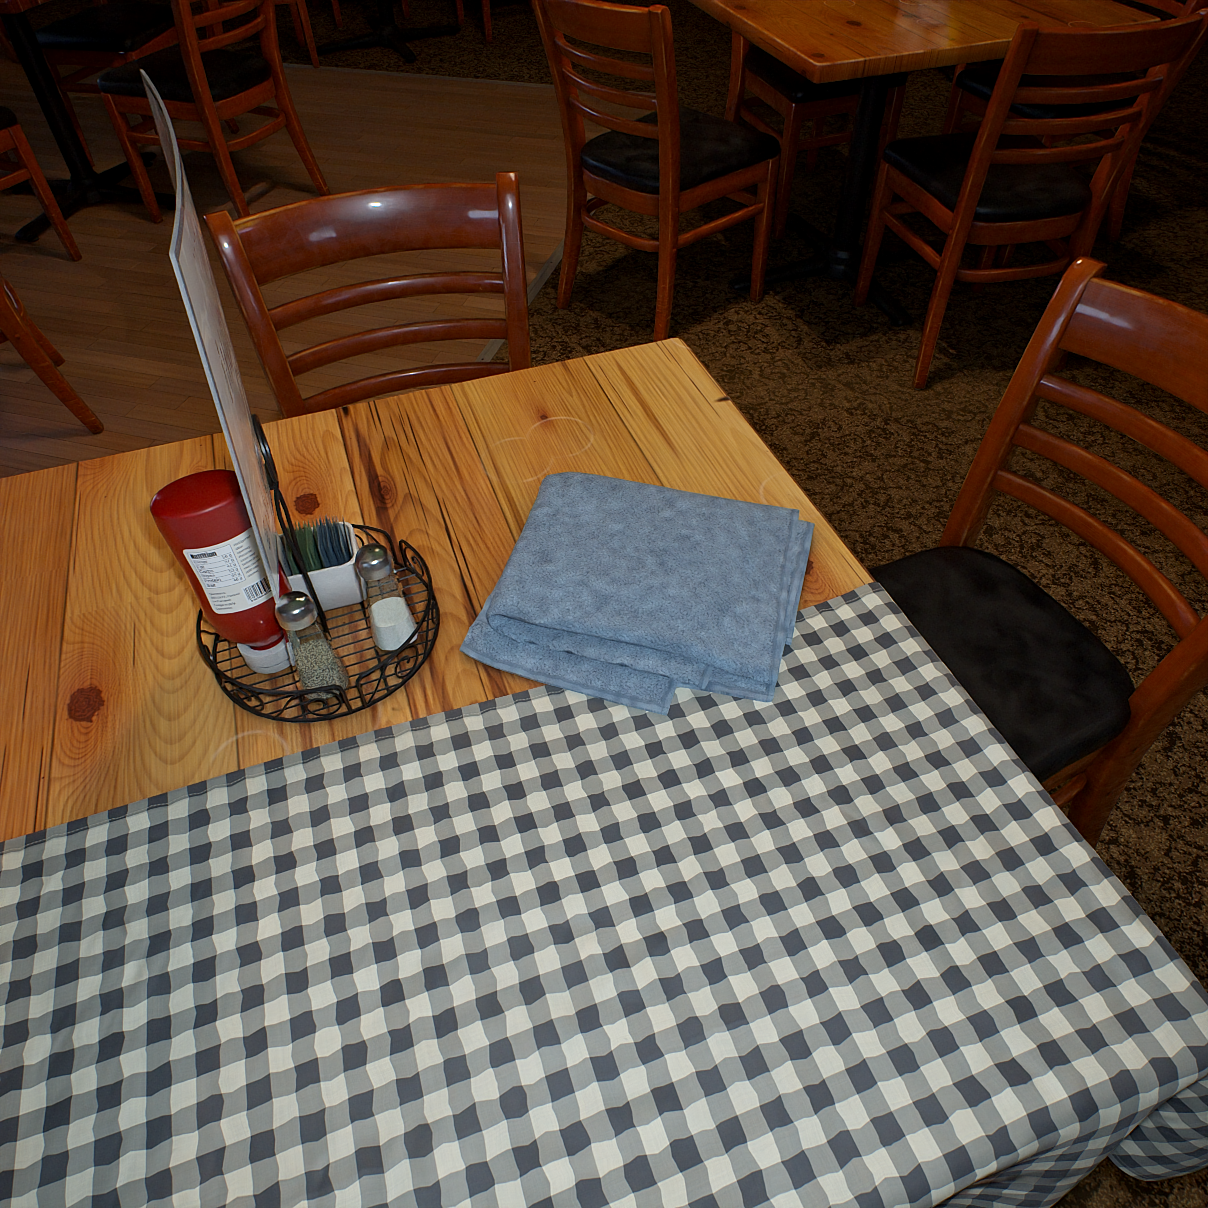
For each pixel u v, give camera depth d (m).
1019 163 1.963
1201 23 1.774
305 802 0.670
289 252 1.230
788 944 0.591
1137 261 2.814
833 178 3.296
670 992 0.571
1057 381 1.099
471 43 4.531
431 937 0.598
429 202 1.259
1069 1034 0.549
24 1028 0.562
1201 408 0.989
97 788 0.683
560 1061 0.544
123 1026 0.562
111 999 0.573
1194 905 1.374
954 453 2.157
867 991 0.569
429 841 0.647
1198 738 1.584
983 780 0.673
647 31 1.888
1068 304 1.052
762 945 0.591
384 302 2.712
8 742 0.713
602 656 0.743
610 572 0.789
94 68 3.405
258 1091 0.535
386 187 1.246
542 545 0.809
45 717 0.730
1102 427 2.219
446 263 2.882
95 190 3.191
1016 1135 0.510
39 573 0.846
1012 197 2.057
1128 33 1.716
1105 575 1.865
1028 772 0.676
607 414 1.009
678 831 0.649
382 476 0.939
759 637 0.755
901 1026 0.554
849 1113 0.522
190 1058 0.548
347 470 0.947
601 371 1.070
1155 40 1.747
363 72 4.234
